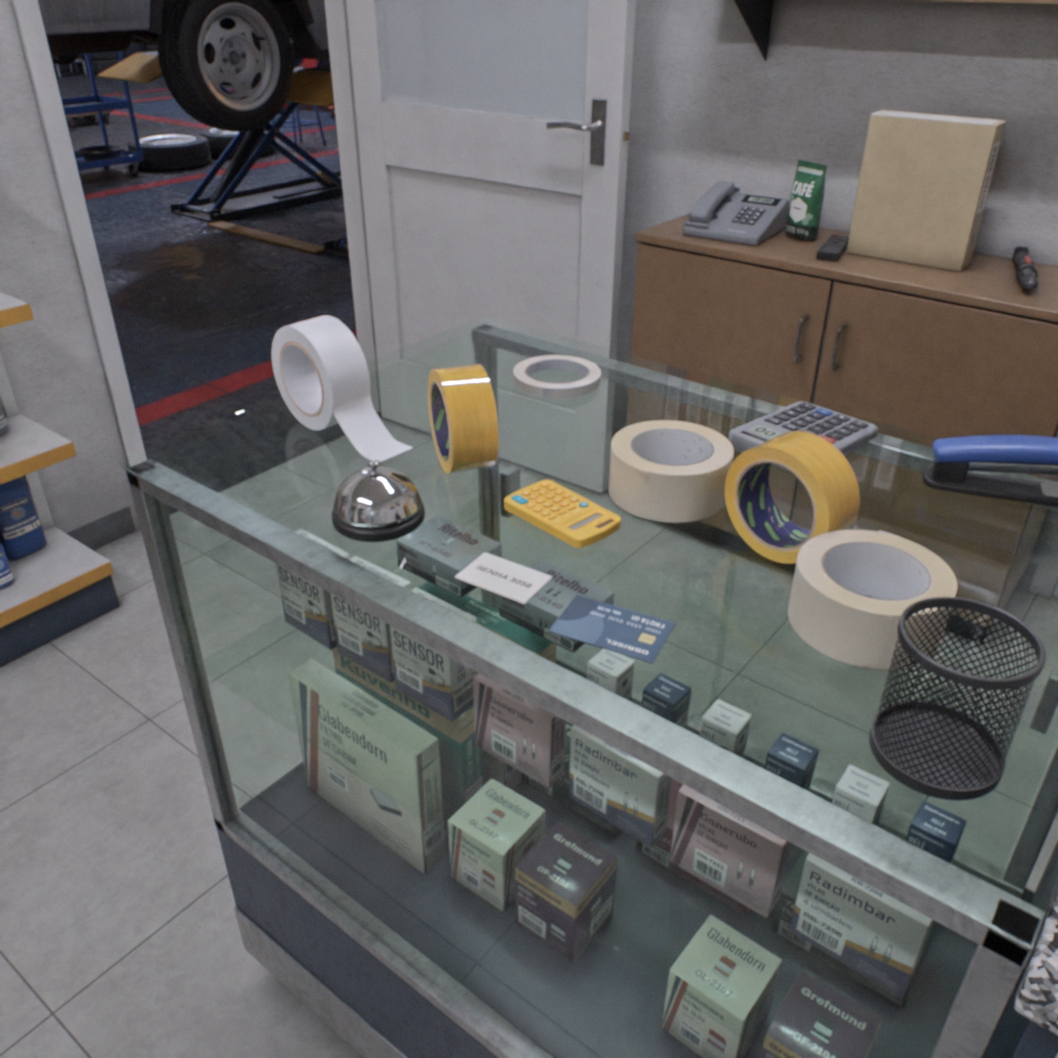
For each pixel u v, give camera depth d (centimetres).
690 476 83.1
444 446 95.0
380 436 99.3
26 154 204.2
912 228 198.5
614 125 223.1
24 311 189.1
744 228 216.6
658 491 84.1
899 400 200.5
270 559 85.2
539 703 68.5
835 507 74.4
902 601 66.7
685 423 92.2
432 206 269.2
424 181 267.1
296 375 103.5
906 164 194.0
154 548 100.4
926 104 204.1
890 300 193.0
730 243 216.0
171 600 104.1
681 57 234.1
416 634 75.1
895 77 205.8
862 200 202.3
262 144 574.2
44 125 204.2
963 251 194.4
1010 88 193.2
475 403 87.6
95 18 343.2
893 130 192.8
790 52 217.4
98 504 245.9
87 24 341.9
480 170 252.1
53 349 223.0
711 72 230.9
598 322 249.9
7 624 205.6
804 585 69.4
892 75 206.0
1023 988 47.9
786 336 210.8
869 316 197.1
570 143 232.2
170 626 106.5
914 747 60.7
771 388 218.6
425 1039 109.5
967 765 55.8
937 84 201.2
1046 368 179.7
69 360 227.0
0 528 214.9
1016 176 199.1
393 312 295.3
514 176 246.3
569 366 117.0
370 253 290.4
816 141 222.0
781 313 209.3
